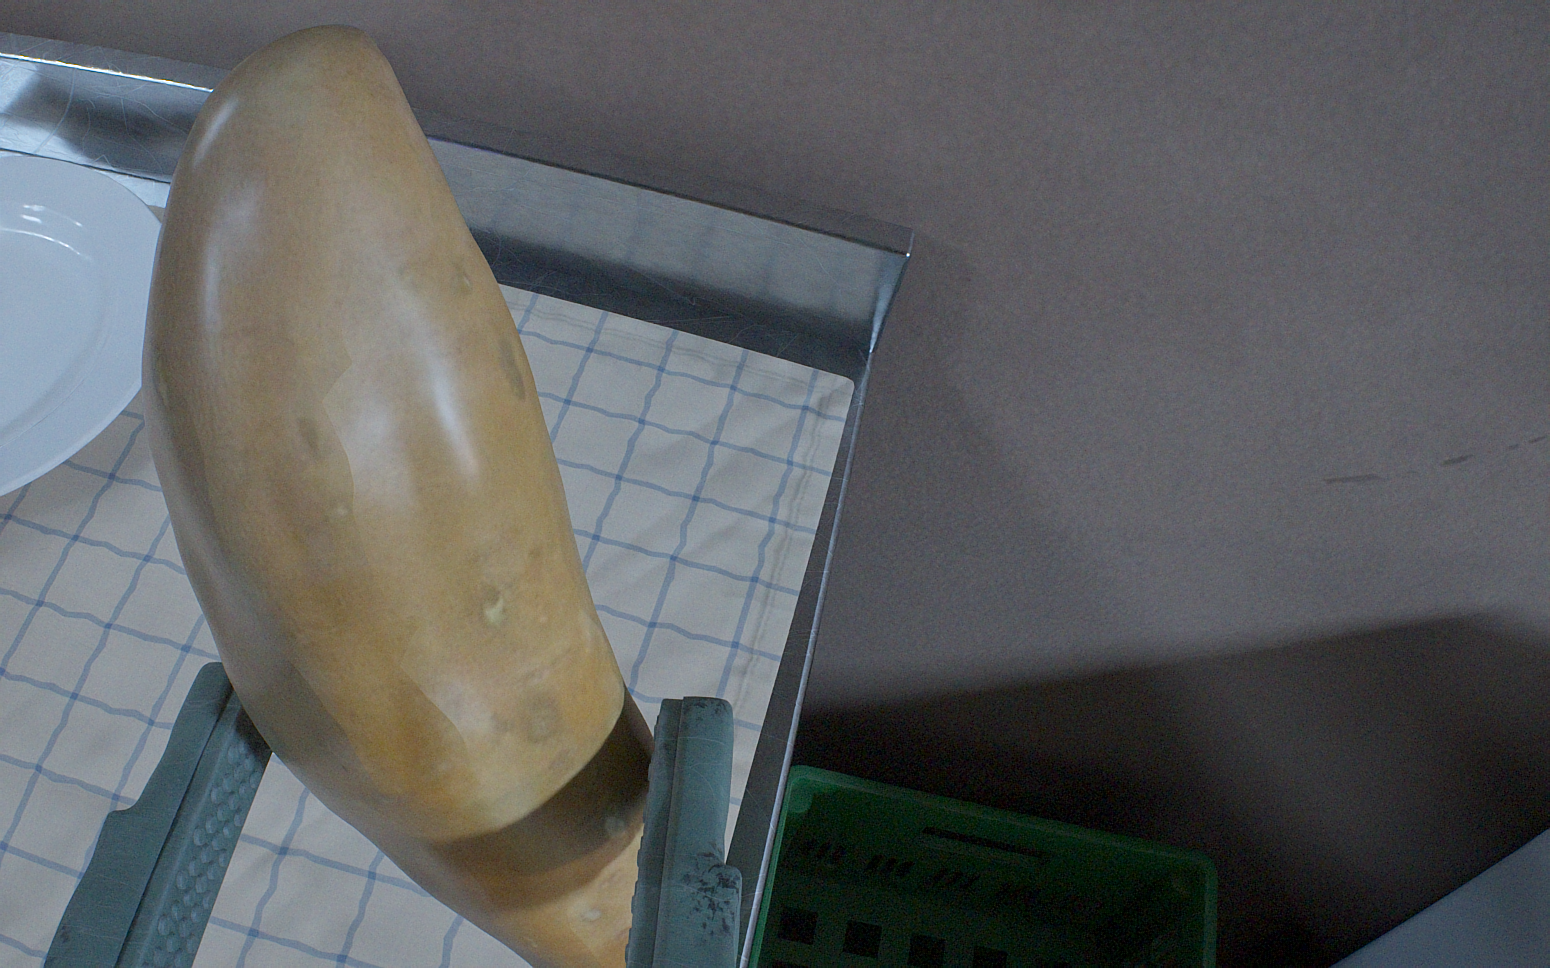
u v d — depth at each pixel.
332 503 0.162
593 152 0.530
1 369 0.479
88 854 0.388
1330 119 0.479
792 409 0.548
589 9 0.503
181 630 0.440
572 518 0.498
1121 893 0.922
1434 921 0.821
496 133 0.527
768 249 0.539
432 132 0.521
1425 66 0.450
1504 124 0.461
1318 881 0.995
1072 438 0.650
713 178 0.533
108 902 0.170
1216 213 0.527
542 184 0.531
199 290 0.155
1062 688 0.832
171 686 0.428
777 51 0.505
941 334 0.611
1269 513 0.666
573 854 0.206
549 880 0.205
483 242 0.563
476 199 0.543
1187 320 0.576
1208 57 0.470
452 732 0.184
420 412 0.164
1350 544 0.673
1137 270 0.559
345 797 0.193
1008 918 0.985
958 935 0.972
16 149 0.557
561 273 0.570
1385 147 0.483
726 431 0.535
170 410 0.160
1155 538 0.699
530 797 0.197
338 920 0.395
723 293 0.563
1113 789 0.926
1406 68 0.453
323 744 0.184
